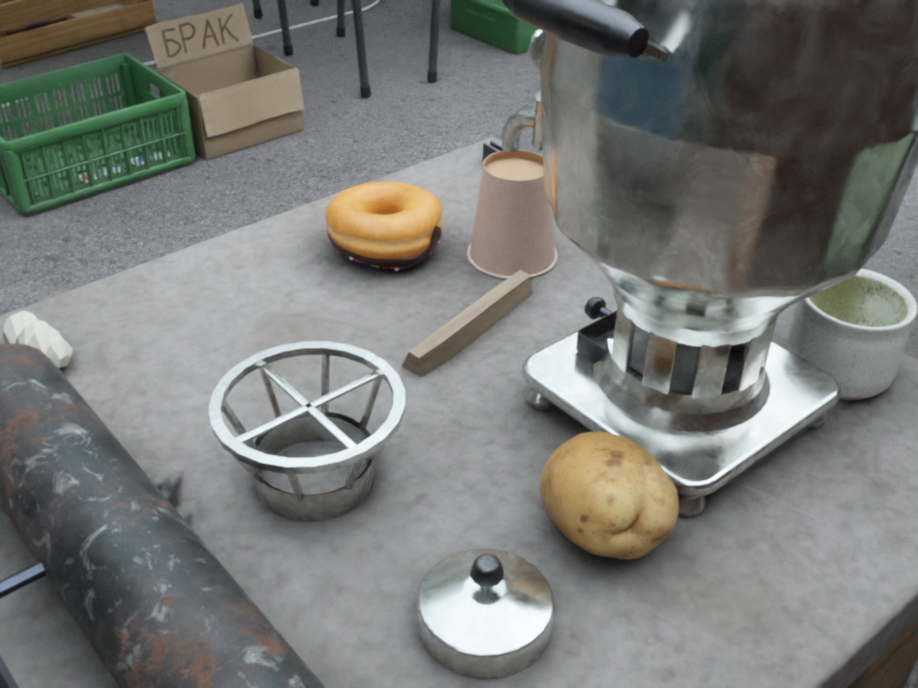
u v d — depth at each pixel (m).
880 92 0.498
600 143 0.544
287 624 0.591
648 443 0.669
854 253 0.566
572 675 0.566
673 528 0.616
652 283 0.576
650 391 0.680
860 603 0.608
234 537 0.644
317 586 0.614
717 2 0.476
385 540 0.644
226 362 0.786
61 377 0.670
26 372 0.652
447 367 0.785
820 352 0.738
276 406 0.693
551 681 0.563
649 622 0.596
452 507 0.668
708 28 0.482
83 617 0.531
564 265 0.903
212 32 2.406
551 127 0.589
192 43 2.381
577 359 0.740
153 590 0.513
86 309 0.840
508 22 2.818
